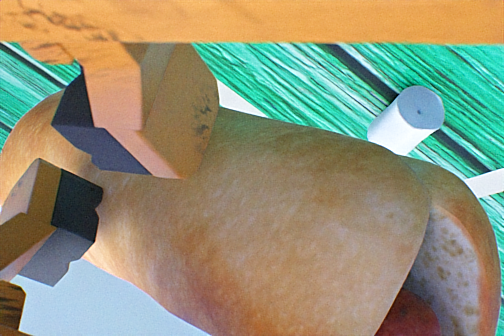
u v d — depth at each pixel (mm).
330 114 641
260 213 138
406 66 565
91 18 67
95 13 66
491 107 572
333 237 131
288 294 131
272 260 133
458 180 153
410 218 135
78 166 180
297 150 144
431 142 629
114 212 166
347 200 134
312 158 142
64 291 949
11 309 135
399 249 132
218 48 616
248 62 619
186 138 119
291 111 654
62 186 161
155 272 158
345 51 572
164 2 61
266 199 139
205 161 150
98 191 167
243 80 640
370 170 139
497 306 150
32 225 150
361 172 139
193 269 145
